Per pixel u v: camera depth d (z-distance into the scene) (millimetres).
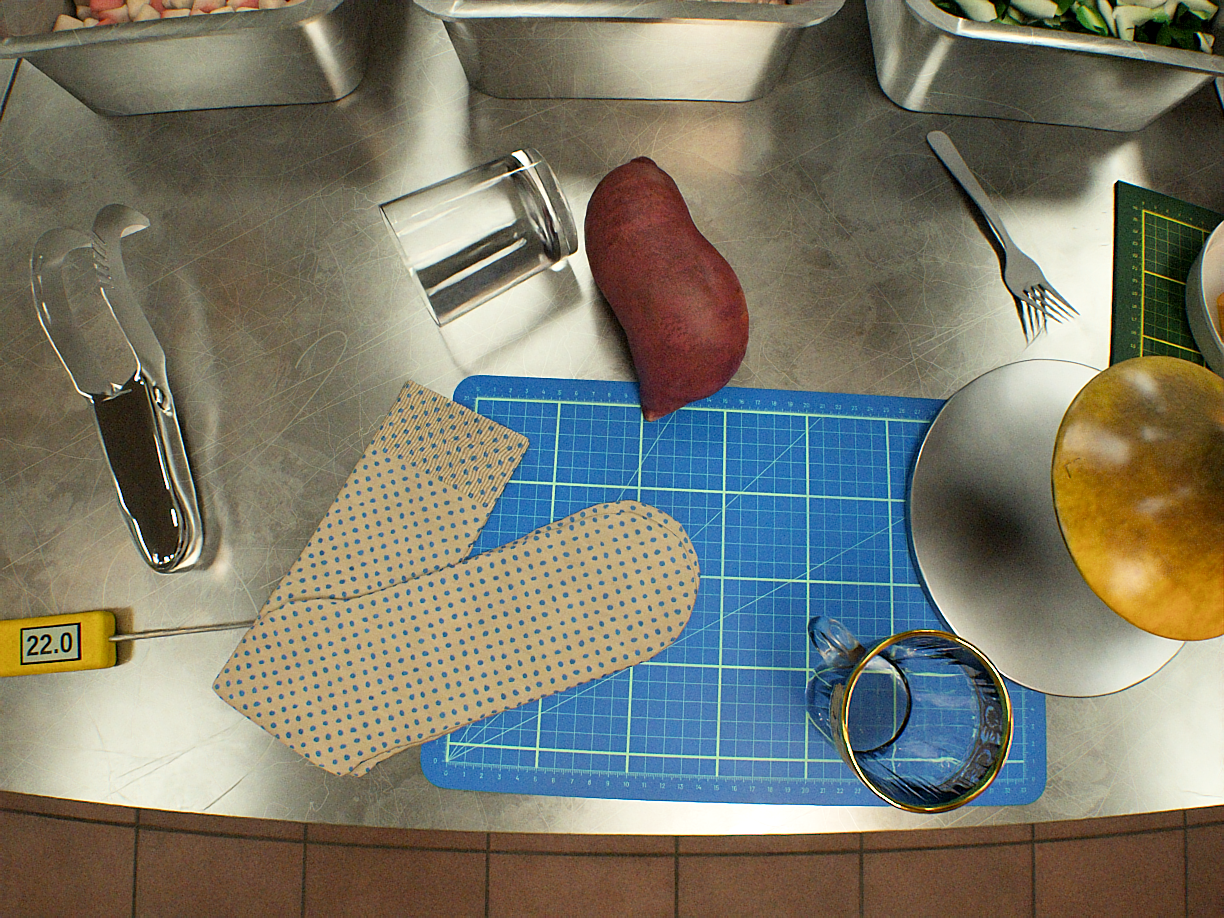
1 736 398
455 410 434
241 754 399
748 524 425
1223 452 283
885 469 432
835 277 462
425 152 482
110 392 428
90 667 393
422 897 1102
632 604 410
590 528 419
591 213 408
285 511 429
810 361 450
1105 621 404
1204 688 405
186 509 401
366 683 399
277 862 1111
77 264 466
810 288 461
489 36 422
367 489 428
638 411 439
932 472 423
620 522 420
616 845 1121
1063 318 457
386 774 397
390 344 452
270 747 400
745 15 389
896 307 458
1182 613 310
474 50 437
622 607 410
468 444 430
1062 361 439
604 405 440
